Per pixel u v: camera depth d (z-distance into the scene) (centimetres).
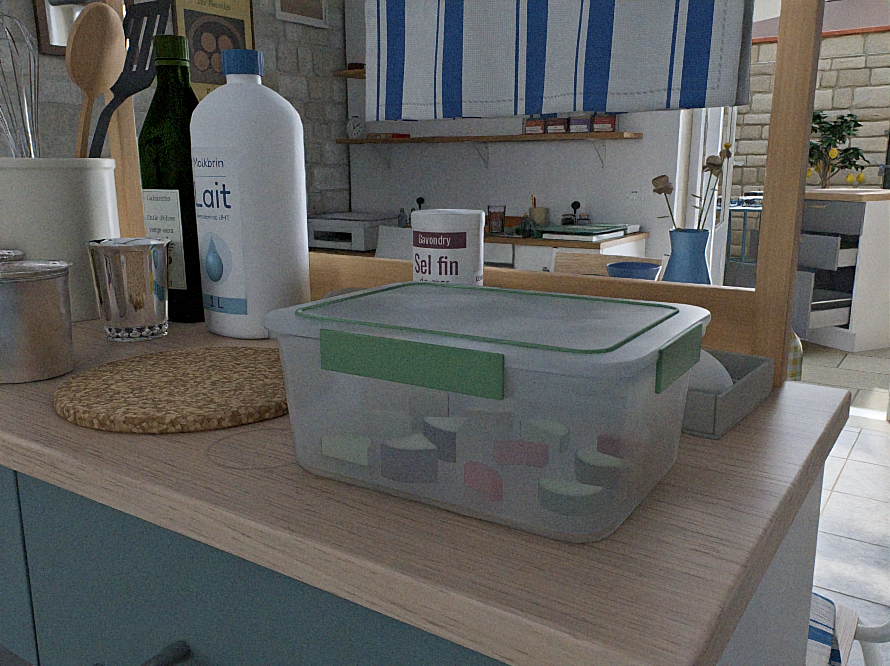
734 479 38.8
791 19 49.5
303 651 35.9
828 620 85.5
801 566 51.6
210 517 36.3
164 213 73.9
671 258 147.6
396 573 30.3
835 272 506.4
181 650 40.6
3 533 50.5
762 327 53.9
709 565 30.6
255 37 377.7
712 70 48.2
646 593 28.7
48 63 298.0
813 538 55.0
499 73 56.5
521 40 55.8
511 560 31.0
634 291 58.9
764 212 52.4
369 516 34.9
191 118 67.6
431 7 58.1
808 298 418.6
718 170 149.4
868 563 213.8
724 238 428.5
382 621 32.7
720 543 32.4
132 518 41.9
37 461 44.2
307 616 35.3
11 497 49.0
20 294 54.6
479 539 32.7
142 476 39.5
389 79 61.5
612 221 361.4
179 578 40.4
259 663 37.9
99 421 45.9
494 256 340.5
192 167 69.0
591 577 29.8
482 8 55.7
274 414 47.9
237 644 38.7
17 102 290.5
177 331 72.8
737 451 42.5
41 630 50.0
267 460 41.5
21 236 74.5
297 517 34.8
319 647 35.2
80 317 77.2
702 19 48.1
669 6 49.0
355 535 33.1
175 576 40.6
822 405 50.3
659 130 341.9
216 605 39.1
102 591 45.0
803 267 493.5
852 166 609.1
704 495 36.9
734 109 417.6
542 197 378.9
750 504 36.0
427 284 46.9
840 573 208.6
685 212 358.1
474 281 60.8
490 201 395.4
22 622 51.2
